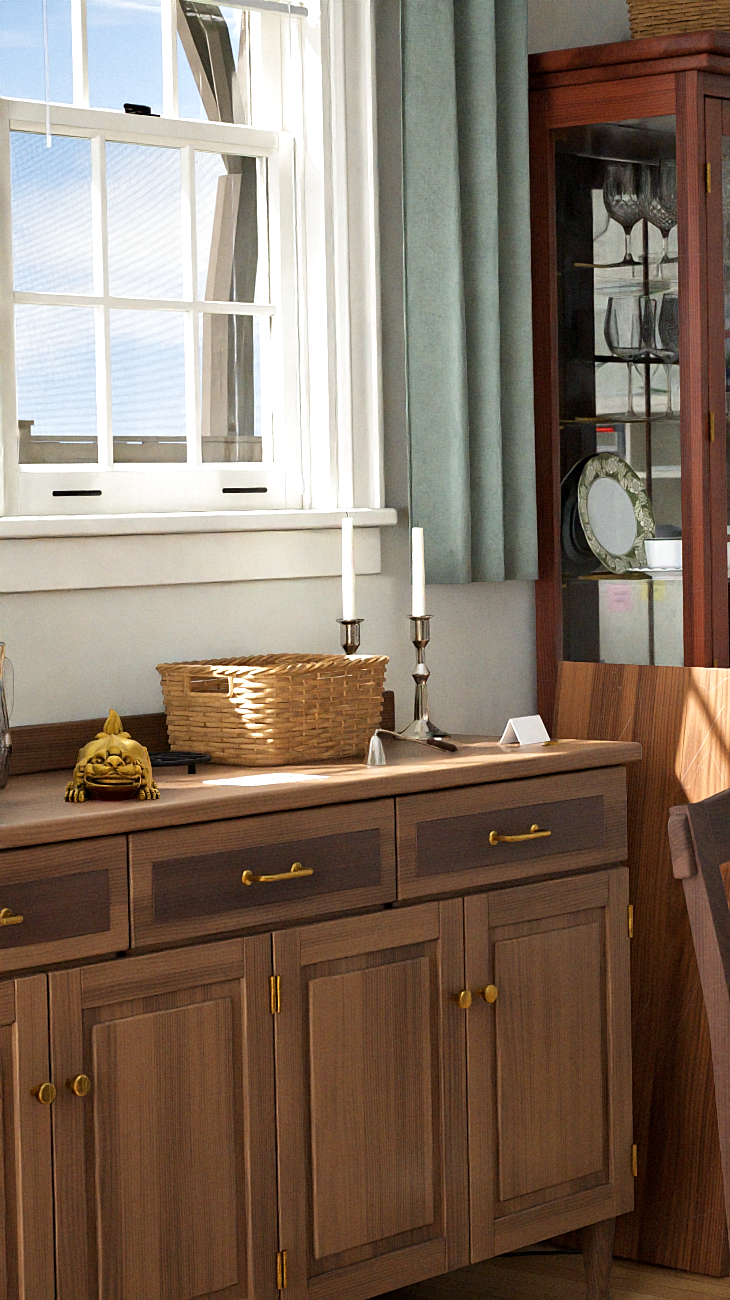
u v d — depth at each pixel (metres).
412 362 5.021
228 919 4.044
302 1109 4.164
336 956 4.214
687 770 5.098
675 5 5.313
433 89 5.004
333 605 4.981
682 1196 5.016
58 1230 3.813
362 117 4.993
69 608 4.521
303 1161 4.168
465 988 4.440
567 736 5.272
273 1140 4.120
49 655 4.492
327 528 4.944
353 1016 4.246
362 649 5.039
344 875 4.220
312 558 4.913
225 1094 4.047
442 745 4.602
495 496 5.124
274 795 4.087
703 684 5.095
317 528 4.889
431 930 4.373
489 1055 4.482
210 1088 4.025
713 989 3.017
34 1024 3.774
